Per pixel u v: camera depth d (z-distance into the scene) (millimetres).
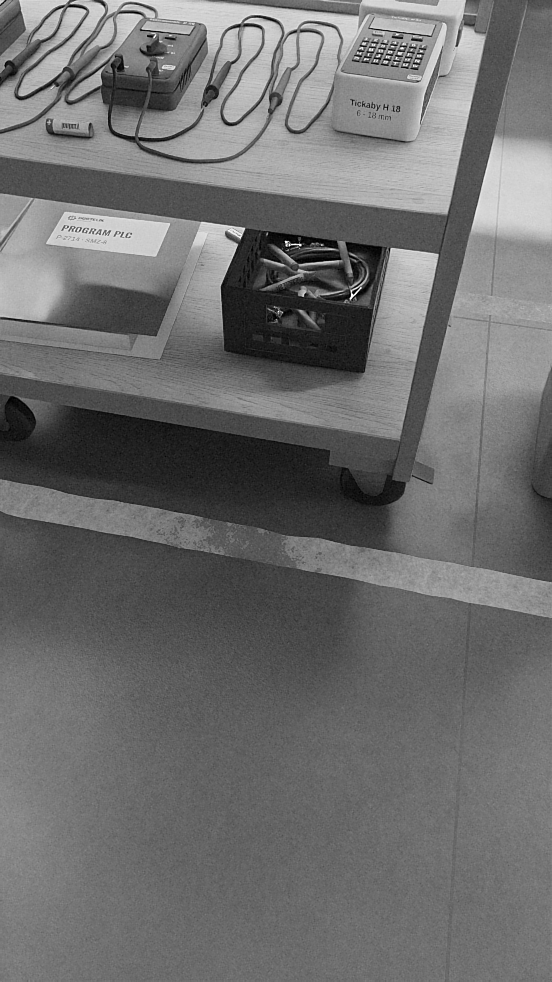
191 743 938
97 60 934
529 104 1977
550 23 2287
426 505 1170
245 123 844
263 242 1189
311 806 894
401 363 1076
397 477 1026
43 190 790
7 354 1077
